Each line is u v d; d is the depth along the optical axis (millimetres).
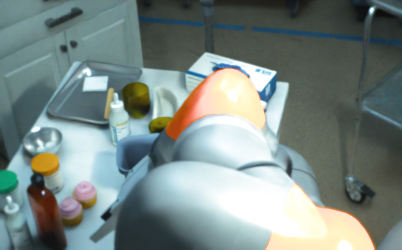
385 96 2747
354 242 1068
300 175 1381
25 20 2941
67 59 3183
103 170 1982
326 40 3885
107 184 1939
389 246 1182
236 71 1135
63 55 3158
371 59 3733
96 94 2248
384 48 3807
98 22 3205
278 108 2158
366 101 2728
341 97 3497
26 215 1862
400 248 1162
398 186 3015
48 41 3068
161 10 4197
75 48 3185
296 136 3290
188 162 778
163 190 735
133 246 742
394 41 3854
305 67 3700
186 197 725
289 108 3448
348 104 3453
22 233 1723
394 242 1177
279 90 2226
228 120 955
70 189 1930
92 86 2269
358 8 3965
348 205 2945
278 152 1465
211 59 2249
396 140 3239
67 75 2336
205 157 896
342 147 3219
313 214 778
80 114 2175
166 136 1166
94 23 3192
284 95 2206
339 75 3636
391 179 3049
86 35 3201
